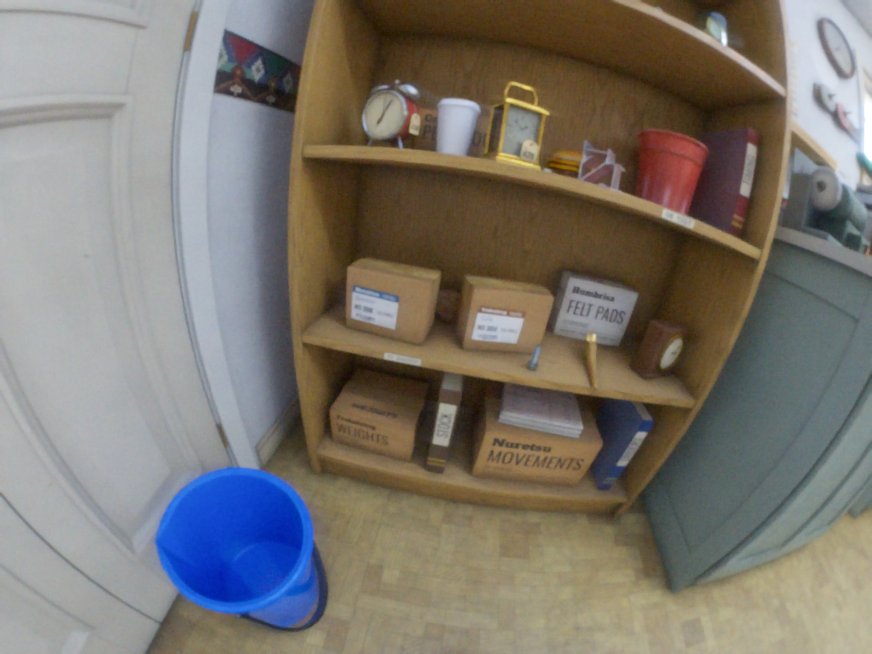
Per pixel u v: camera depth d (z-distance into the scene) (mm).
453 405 643
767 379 440
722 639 307
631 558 604
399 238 773
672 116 538
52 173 144
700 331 570
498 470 728
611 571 576
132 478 319
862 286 205
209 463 530
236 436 614
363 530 654
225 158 445
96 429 259
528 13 384
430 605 503
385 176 711
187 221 391
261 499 496
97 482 248
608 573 572
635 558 602
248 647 325
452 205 723
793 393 359
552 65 544
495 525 713
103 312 272
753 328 507
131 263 305
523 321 606
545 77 561
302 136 426
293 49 491
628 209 473
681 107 521
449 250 771
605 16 320
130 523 297
